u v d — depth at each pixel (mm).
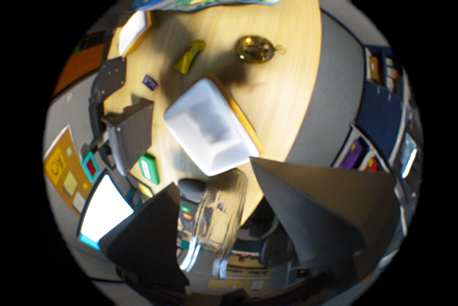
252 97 158
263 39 91
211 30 97
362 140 767
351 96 650
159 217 51
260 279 1088
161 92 167
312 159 1236
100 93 75
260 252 1010
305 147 1170
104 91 86
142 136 186
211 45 116
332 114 876
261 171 55
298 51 98
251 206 310
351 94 636
